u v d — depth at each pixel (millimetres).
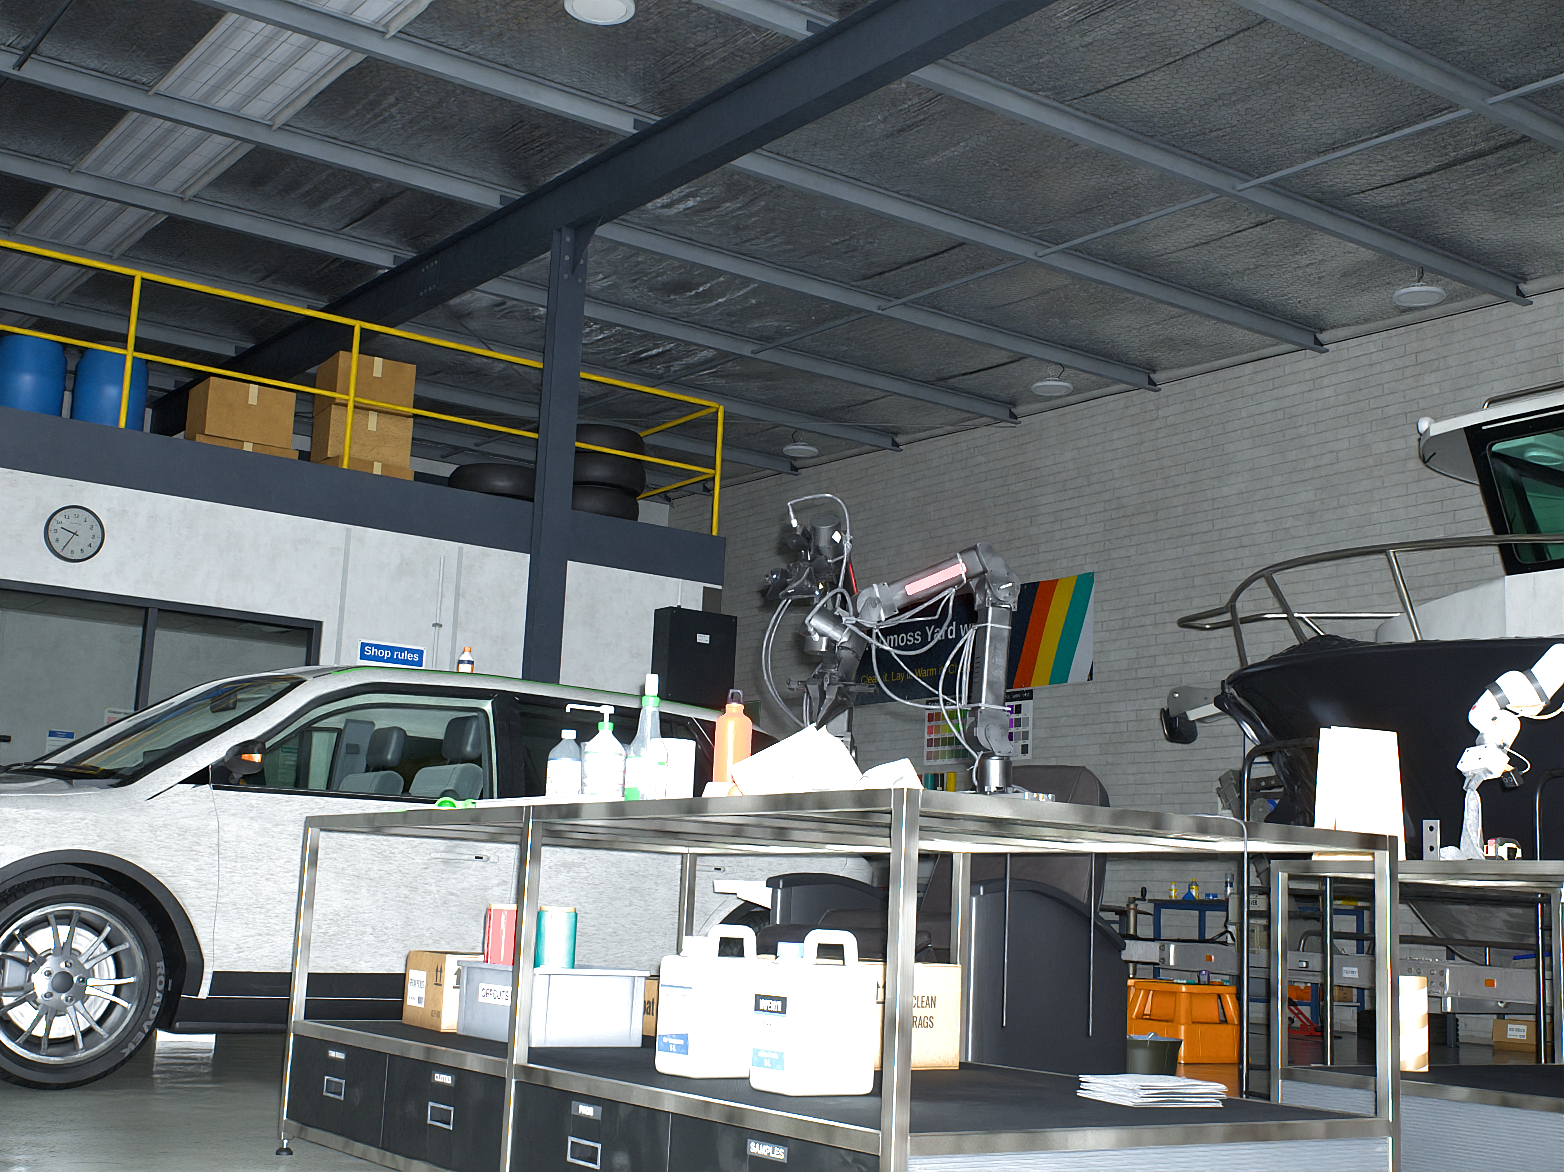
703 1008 3507
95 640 14869
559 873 6814
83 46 10578
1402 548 8969
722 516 21407
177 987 6060
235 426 11018
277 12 9903
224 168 12394
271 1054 7449
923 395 16808
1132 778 15603
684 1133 3149
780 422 17783
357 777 7770
